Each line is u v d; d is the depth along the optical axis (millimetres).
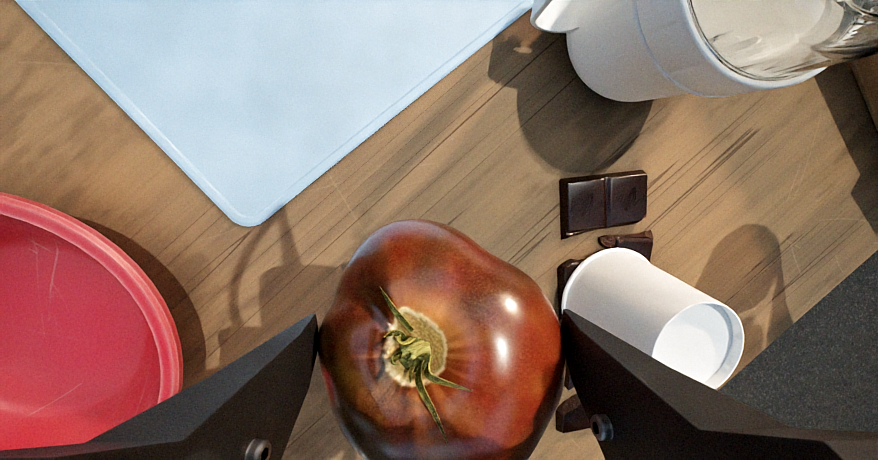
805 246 339
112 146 232
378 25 243
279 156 248
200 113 236
